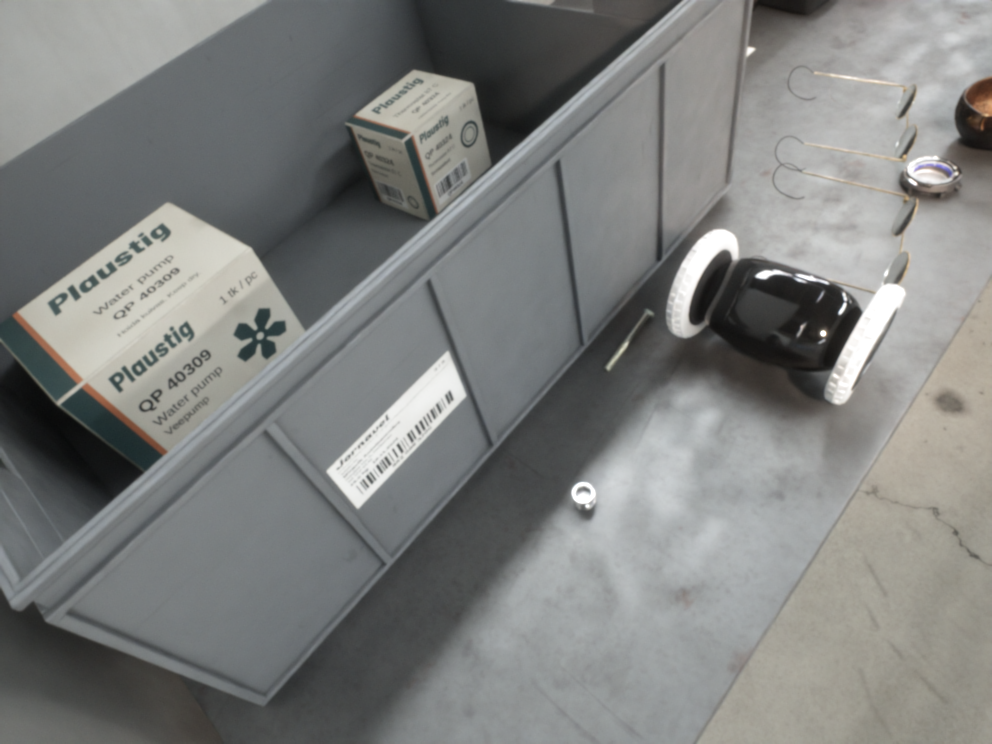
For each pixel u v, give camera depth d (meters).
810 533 0.409
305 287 0.669
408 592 0.446
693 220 0.590
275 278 0.689
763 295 0.445
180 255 0.487
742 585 0.400
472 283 0.383
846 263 0.536
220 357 0.493
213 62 0.588
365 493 0.397
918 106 0.636
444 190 0.685
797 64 0.725
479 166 0.711
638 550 0.428
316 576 0.398
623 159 0.450
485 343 0.423
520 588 0.430
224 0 0.688
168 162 0.598
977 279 0.497
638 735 0.363
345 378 0.338
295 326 0.536
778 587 0.394
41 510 0.355
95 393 0.431
